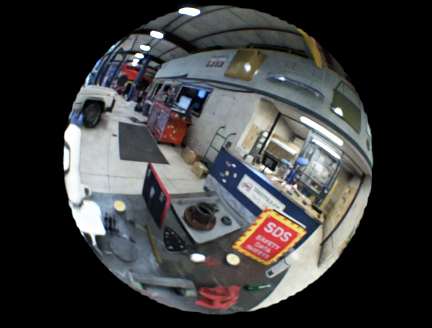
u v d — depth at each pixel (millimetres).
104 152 1979
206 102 4028
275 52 2509
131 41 4323
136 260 315
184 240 557
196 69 4746
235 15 1876
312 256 1721
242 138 3195
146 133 4044
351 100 1239
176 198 825
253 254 587
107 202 469
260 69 2848
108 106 2407
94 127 2412
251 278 441
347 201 2361
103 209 415
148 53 8698
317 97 1931
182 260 440
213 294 291
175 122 3647
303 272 1217
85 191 195
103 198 467
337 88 1499
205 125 3949
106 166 1731
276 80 2566
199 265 449
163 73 7547
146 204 639
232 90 3373
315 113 1984
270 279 438
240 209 2176
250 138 3376
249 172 2150
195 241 543
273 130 4003
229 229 771
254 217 1992
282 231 523
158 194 540
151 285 232
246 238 602
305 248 2016
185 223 665
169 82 6352
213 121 3753
